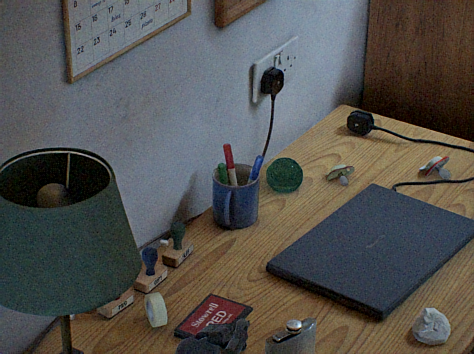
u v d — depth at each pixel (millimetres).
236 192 2161
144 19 1926
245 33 2215
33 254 1530
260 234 2196
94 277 1559
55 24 1758
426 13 2513
